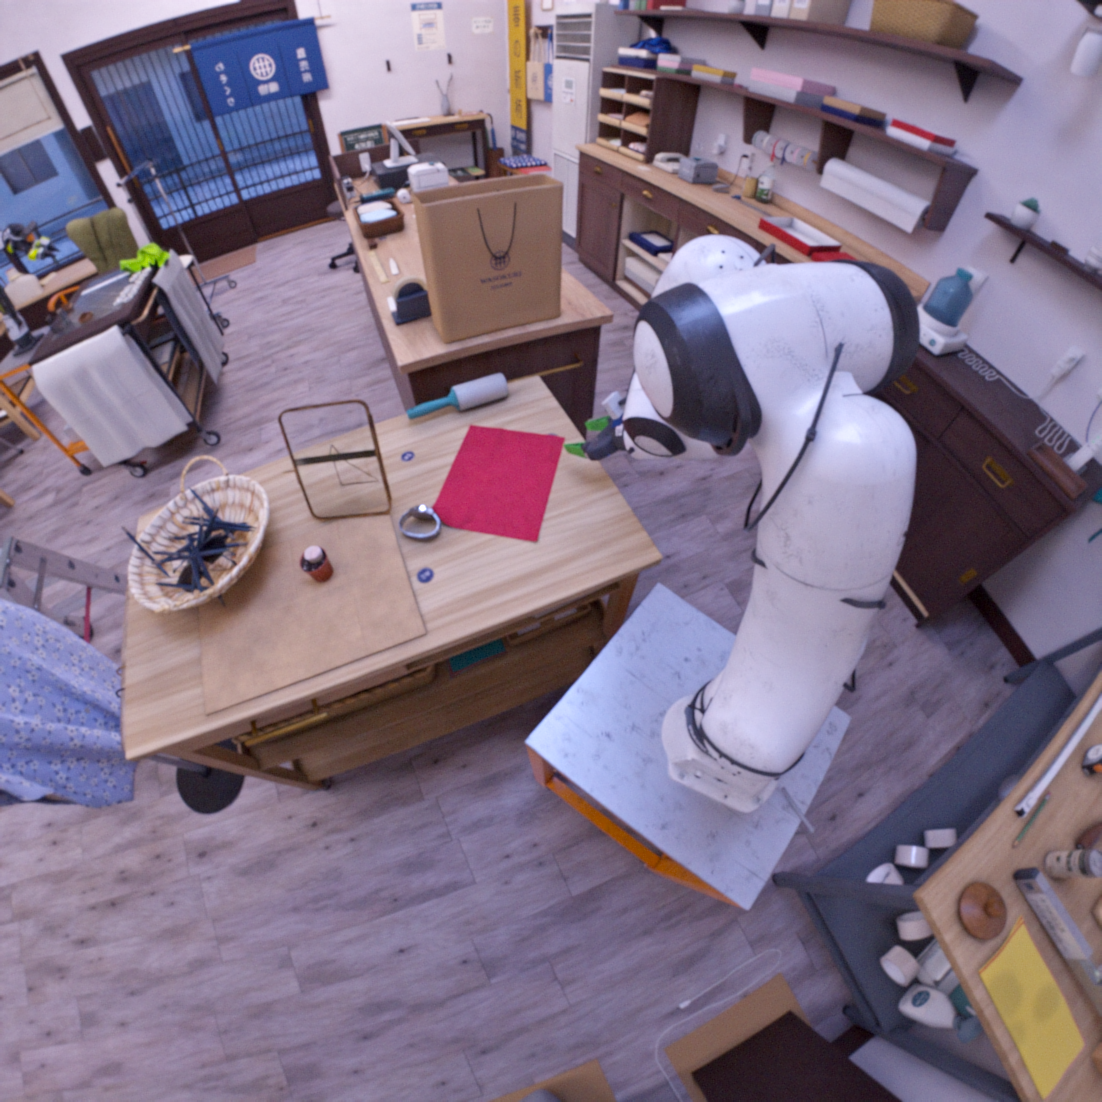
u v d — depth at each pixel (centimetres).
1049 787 66.1
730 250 31.8
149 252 174.7
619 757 71.7
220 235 362.4
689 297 25.7
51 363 135.9
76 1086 71.9
